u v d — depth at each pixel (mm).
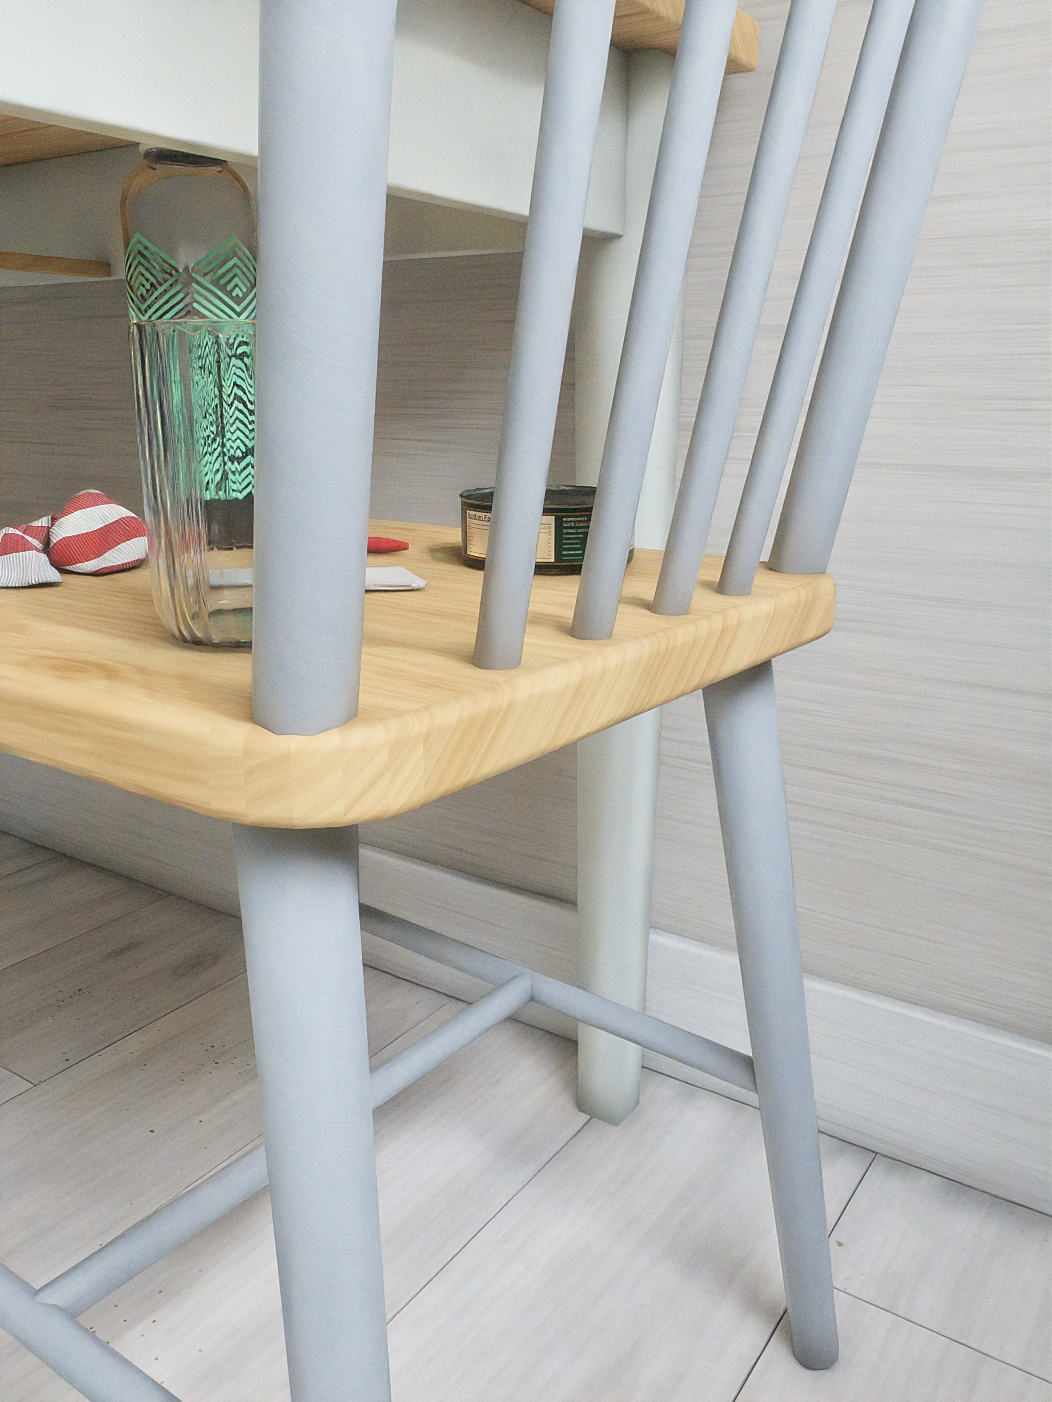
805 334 438
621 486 368
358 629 287
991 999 767
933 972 786
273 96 231
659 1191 786
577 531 514
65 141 916
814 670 786
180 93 416
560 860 946
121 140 911
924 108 466
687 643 412
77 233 985
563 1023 963
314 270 242
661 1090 898
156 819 1220
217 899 1191
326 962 326
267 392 256
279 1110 330
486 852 989
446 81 534
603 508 372
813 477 515
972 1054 767
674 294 347
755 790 553
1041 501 684
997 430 689
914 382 709
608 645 382
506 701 330
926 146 470
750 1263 722
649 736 789
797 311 437
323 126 231
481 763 324
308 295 244
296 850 318
